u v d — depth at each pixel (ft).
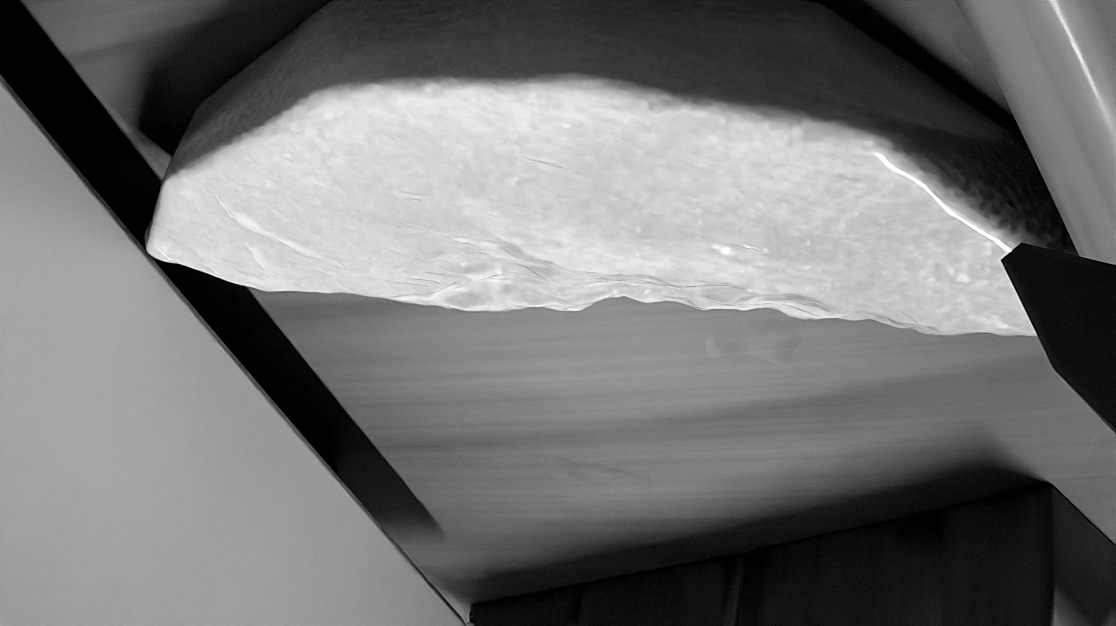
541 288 0.487
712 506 0.648
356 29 0.455
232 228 0.505
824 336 0.540
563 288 0.483
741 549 0.670
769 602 0.639
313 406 0.676
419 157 0.449
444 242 0.481
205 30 0.510
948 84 0.438
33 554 0.461
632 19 0.423
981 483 0.583
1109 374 0.189
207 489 0.546
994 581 0.559
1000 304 0.427
